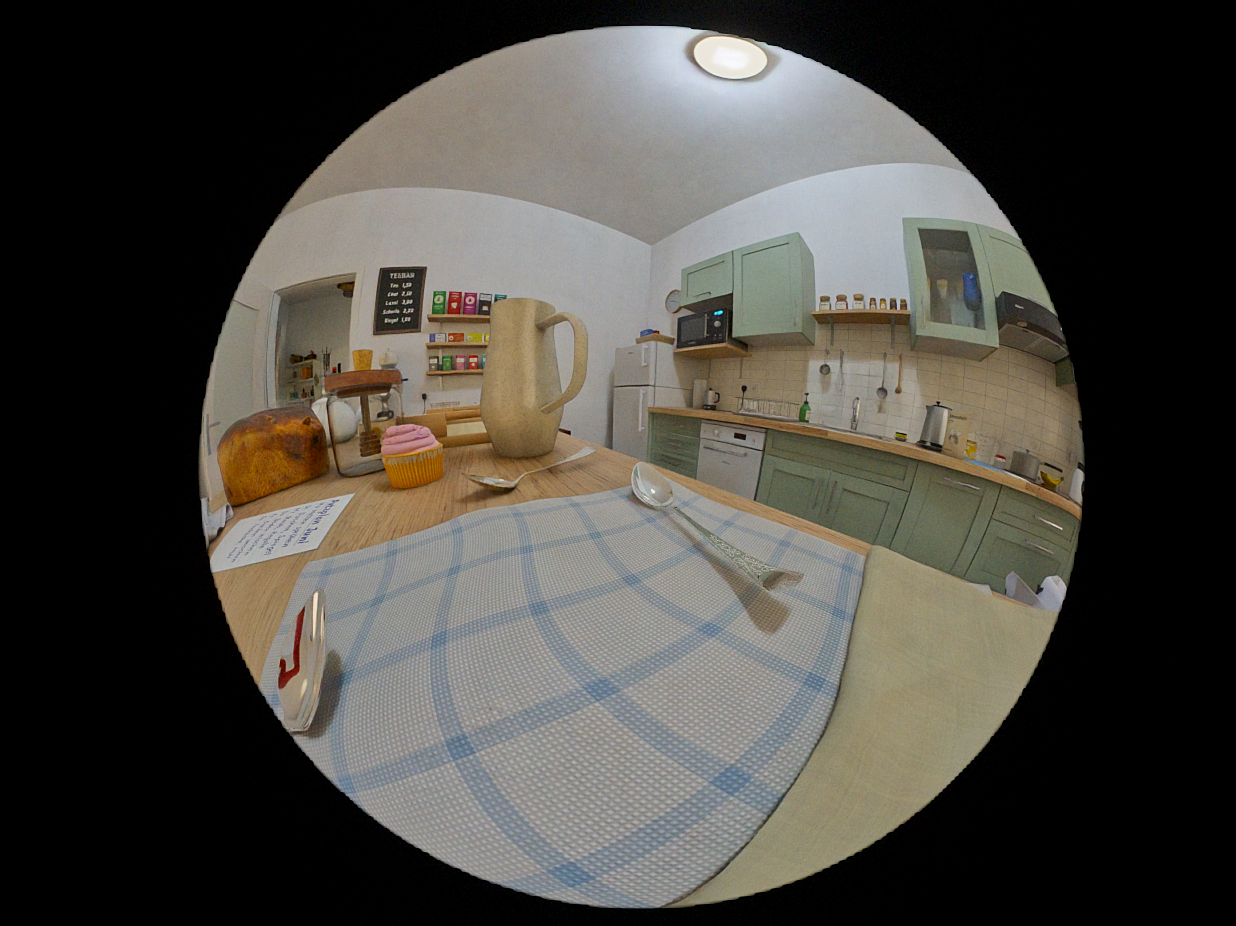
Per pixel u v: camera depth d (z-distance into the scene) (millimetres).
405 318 1217
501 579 86
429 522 121
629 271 2283
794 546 116
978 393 594
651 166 1115
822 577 91
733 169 1042
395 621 54
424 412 1511
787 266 1101
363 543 87
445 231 1141
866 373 1130
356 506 121
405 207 828
